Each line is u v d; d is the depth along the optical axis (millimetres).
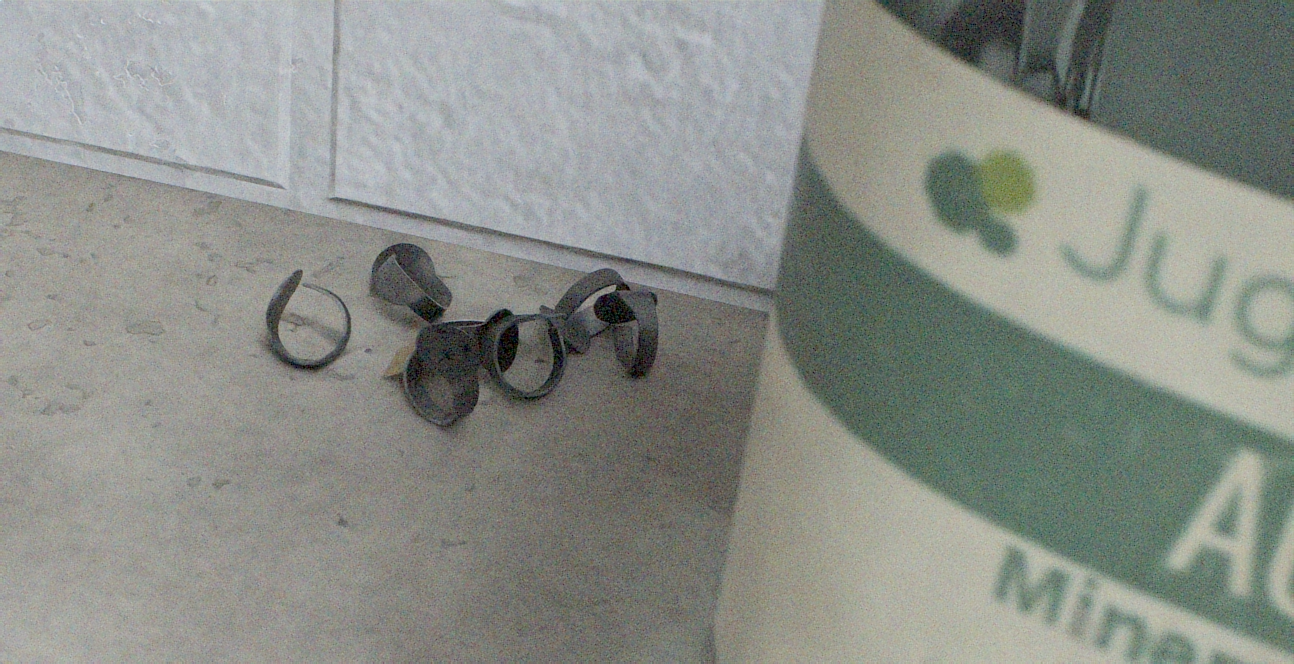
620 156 521
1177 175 176
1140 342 186
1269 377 181
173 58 539
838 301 212
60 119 560
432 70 520
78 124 559
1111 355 188
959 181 191
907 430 209
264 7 523
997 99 184
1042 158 183
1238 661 198
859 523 219
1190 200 176
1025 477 201
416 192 543
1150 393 188
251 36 529
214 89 541
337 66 527
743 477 248
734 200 520
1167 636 201
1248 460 186
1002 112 184
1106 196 181
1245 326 179
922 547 214
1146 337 185
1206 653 199
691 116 509
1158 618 200
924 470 209
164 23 533
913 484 211
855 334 210
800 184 220
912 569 216
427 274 526
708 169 516
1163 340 184
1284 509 187
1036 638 210
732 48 495
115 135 558
